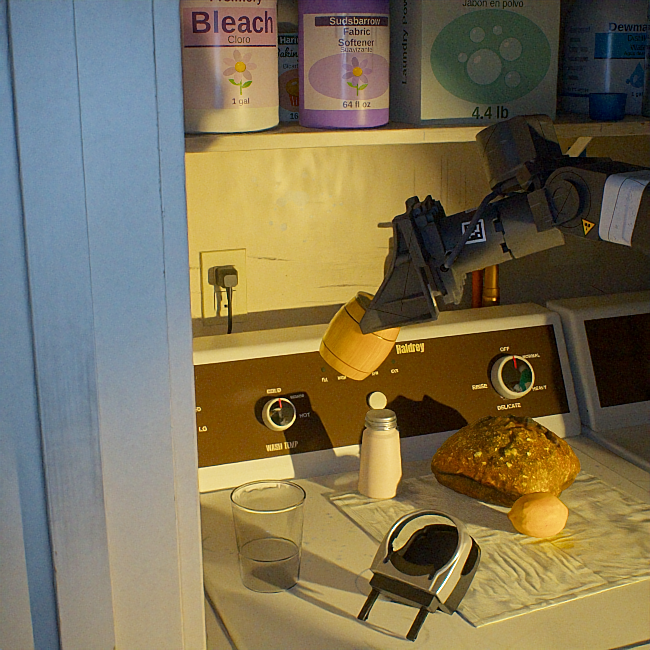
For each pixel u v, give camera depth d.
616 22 1.516
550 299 1.783
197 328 1.566
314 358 1.418
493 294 1.636
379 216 1.629
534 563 1.136
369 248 1.637
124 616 0.624
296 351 1.413
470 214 0.955
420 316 0.963
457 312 1.565
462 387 1.482
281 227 1.575
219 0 1.200
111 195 0.561
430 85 1.357
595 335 1.571
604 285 1.816
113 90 0.548
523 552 1.161
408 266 0.954
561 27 1.664
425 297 0.941
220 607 1.057
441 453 1.322
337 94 1.287
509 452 1.265
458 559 1.010
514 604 1.052
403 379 1.455
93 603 0.602
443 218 0.971
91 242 0.563
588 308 1.584
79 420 0.573
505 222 0.936
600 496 1.302
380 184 1.617
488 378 1.498
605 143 1.747
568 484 1.308
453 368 1.483
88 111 0.546
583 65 1.558
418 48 1.348
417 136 1.314
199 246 1.537
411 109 1.384
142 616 0.628
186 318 0.599
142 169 0.563
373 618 1.031
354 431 1.416
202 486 1.338
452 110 1.378
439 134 1.324
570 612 1.038
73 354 0.563
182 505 0.626
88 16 0.534
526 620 1.024
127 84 0.549
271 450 1.373
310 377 1.411
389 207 1.632
